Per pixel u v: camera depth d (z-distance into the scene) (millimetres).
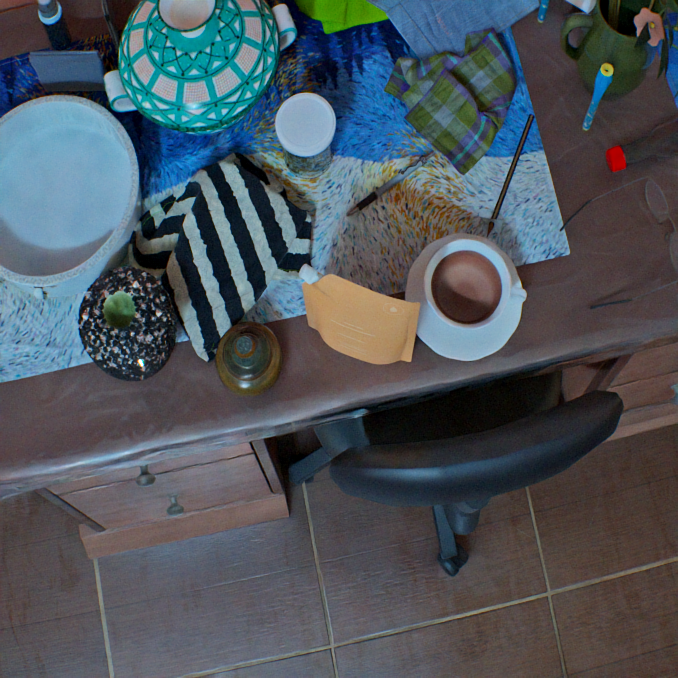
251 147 1429
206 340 1332
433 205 1403
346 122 1437
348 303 1203
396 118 1438
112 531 2011
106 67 1467
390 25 1477
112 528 2012
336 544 2063
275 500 2039
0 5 1500
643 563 2043
